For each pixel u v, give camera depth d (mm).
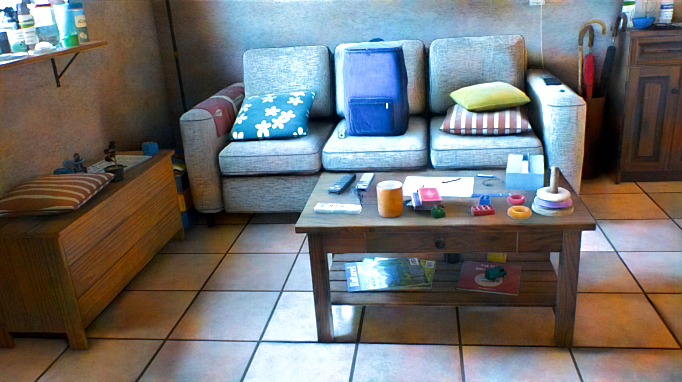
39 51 2108
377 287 1980
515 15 3199
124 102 3101
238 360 1899
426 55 3136
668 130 2989
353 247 1835
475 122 2614
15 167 2272
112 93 2984
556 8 3160
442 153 2611
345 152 2673
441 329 1985
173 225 2709
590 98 3101
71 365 1936
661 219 2689
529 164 1998
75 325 1978
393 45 2644
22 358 1993
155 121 3451
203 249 2722
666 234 2542
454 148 2602
